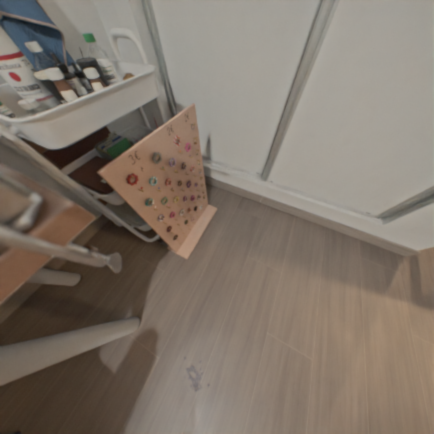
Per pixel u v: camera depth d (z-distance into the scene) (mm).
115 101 401
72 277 716
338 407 527
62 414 521
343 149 585
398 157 528
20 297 694
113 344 625
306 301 708
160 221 540
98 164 588
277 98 583
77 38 560
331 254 835
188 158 574
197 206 849
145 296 724
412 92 406
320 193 793
